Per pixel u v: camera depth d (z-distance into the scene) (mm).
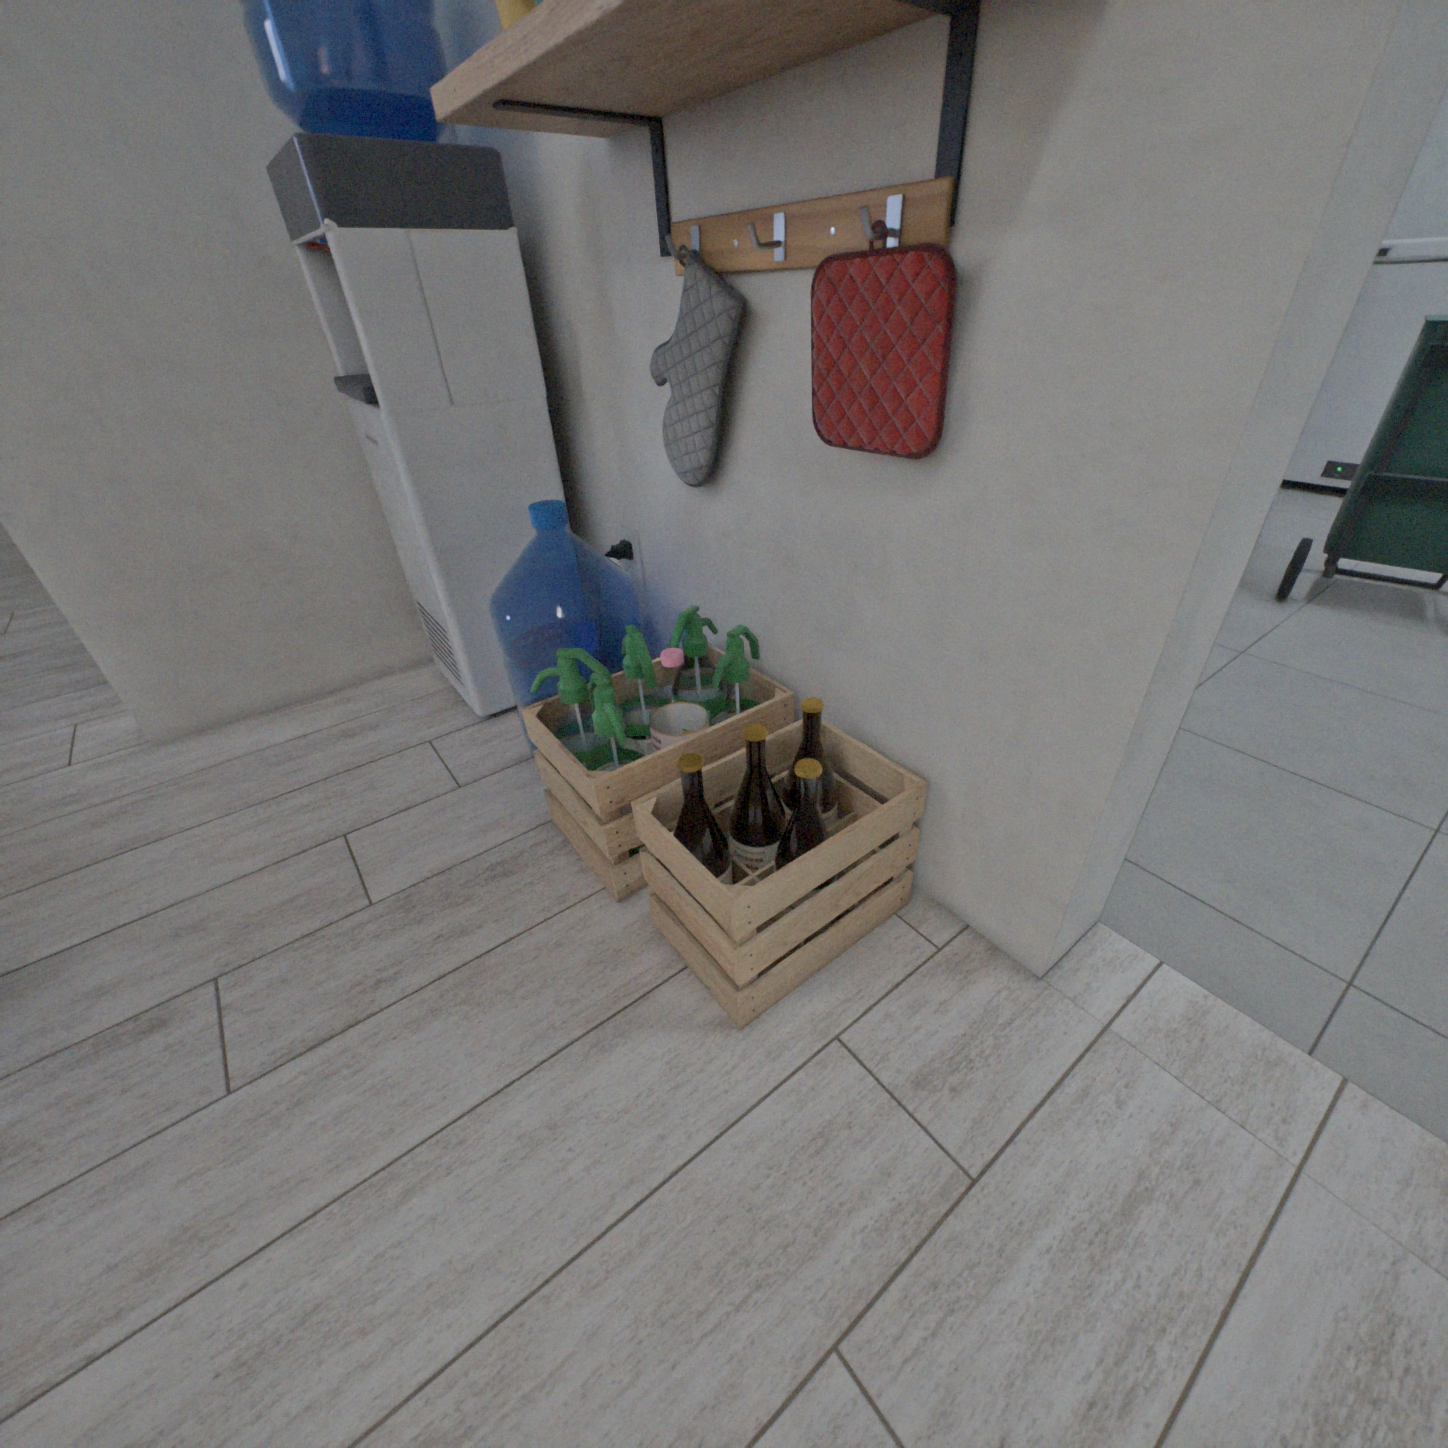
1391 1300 590
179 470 1244
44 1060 821
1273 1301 592
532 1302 609
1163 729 715
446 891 1034
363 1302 613
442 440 1146
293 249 1211
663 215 893
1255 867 1023
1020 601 688
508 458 1227
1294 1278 605
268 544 1378
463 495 1206
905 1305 598
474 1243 648
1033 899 830
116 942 971
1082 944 915
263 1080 791
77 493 1174
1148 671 610
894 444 700
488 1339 588
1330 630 1678
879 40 591
